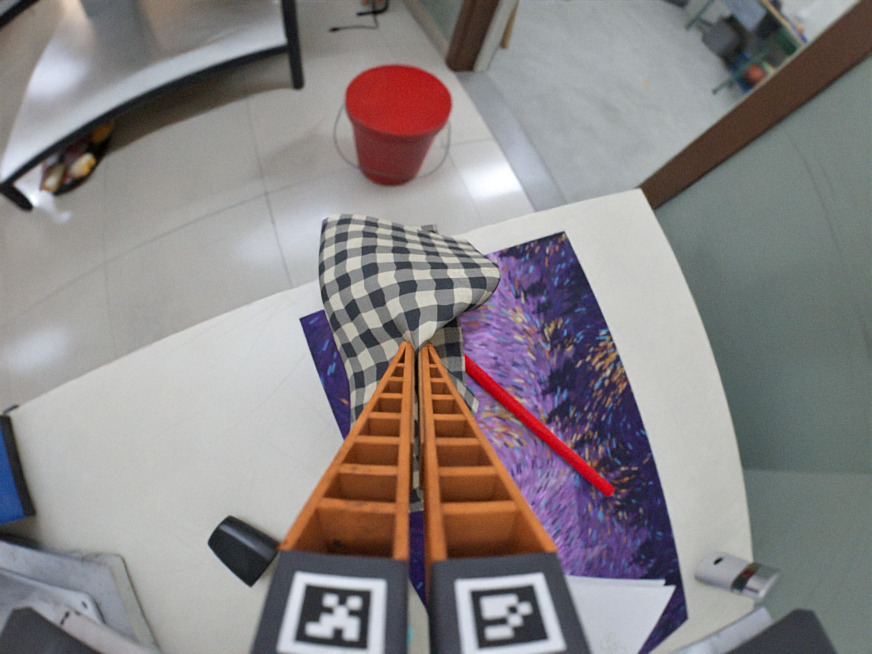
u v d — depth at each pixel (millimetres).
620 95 1417
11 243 726
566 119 1278
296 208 983
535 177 1169
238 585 146
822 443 401
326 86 1099
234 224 936
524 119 1228
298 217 978
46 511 121
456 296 141
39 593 84
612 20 1659
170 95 979
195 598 137
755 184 441
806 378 433
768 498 464
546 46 1395
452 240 203
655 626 179
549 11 1509
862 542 201
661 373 223
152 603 128
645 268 239
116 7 772
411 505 149
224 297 890
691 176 558
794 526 351
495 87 1242
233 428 166
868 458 293
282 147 1016
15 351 676
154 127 942
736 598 198
